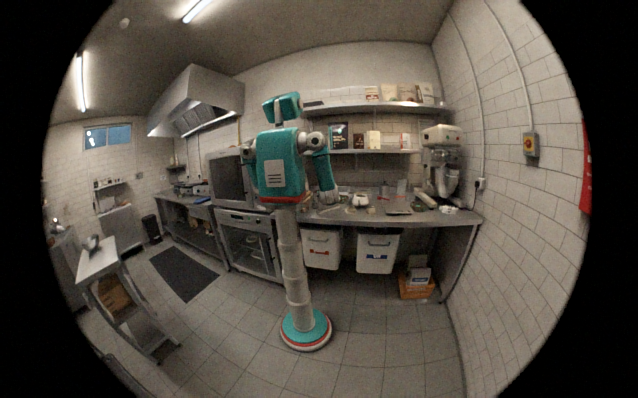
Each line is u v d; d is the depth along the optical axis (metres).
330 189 0.618
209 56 1.073
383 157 1.424
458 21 0.349
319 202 1.228
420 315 0.845
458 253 0.907
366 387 0.373
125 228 1.205
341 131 1.321
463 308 0.587
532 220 0.219
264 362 0.584
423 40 0.898
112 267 0.249
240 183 1.097
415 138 1.283
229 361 0.520
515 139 0.329
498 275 0.380
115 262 0.280
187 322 0.729
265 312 1.068
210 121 1.856
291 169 0.553
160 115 1.177
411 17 0.632
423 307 0.915
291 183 0.564
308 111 1.309
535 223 0.195
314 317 0.916
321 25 0.944
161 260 1.453
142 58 0.492
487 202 0.625
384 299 1.137
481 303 0.427
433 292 1.036
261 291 1.326
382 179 1.473
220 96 1.352
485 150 0.627
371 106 1.153
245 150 0.609
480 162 0.700
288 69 1.474
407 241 1.519
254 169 0.670
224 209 1.330
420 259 1.213
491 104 0.461
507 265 0.333
